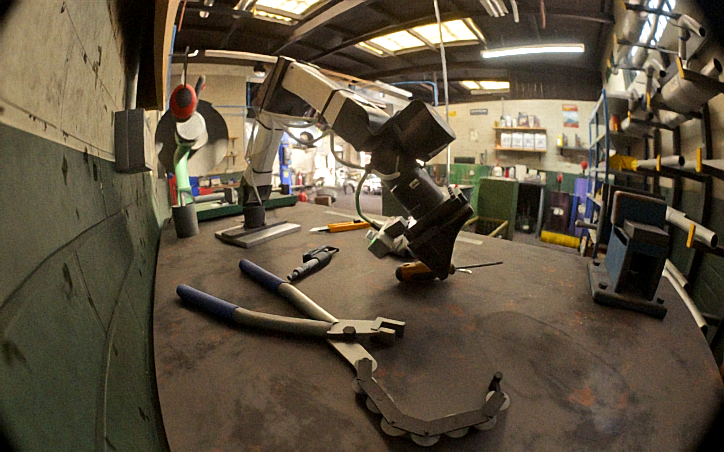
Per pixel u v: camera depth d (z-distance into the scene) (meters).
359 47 4.037
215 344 0.218
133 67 0.221
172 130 0.803
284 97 0.434
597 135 1.618
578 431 0.082
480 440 0.110
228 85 4.072
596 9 0.928
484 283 0.337
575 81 2.437
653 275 0.157
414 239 0.318
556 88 2.753
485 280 0.346
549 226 3.138
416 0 2.190
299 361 0.206
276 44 3.613
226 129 0.988
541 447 0.086
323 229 0.640
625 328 0.157
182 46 3.037
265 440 0.120
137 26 0.196
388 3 2.365
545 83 2.873
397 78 6.316
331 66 5.504
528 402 0.129
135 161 0.232
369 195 8.401
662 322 0.125
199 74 3.584
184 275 0.381
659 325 0.125
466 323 0.250
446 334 0.236
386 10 2.568
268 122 0.461
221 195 1.550
